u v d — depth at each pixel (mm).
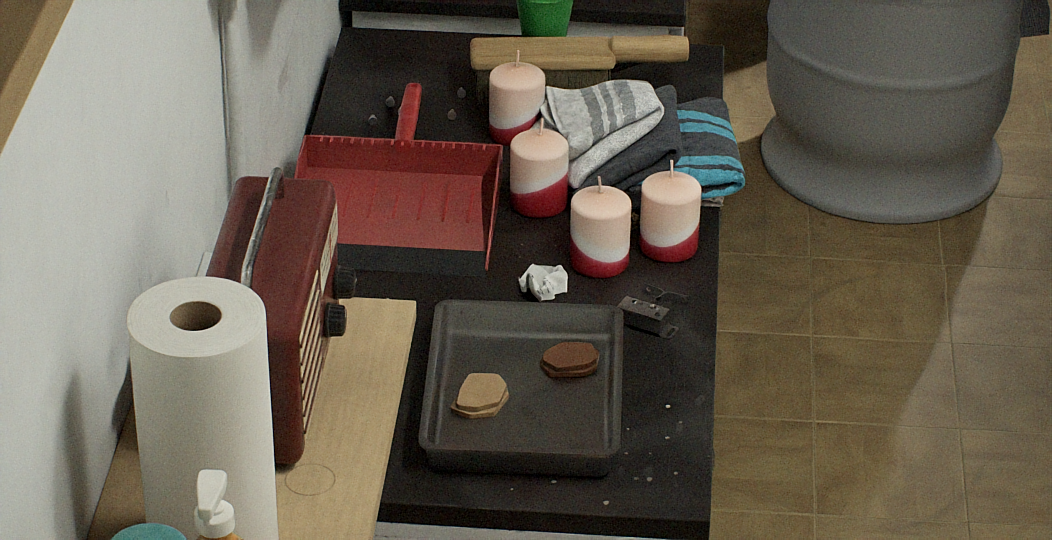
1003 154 4876
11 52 946
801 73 4592
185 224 2537
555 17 3349
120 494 2203
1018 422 4172
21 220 1890
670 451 2720
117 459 2243
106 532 2160
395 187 3141
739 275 4521
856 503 3996
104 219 2171
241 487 2066
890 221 4657
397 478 2676
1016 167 4837
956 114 4555
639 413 2775
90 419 2155
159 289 2056
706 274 2998
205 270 2611
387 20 3591
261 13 2920
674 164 3076
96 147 2126
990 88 4576
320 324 2295
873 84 4506
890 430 4153
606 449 2656
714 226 3084
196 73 2550
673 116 3143
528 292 2963
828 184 4683
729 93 5050
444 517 2649
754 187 4763
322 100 3320
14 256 1875
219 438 2028
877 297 4469
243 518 2083
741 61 5158
